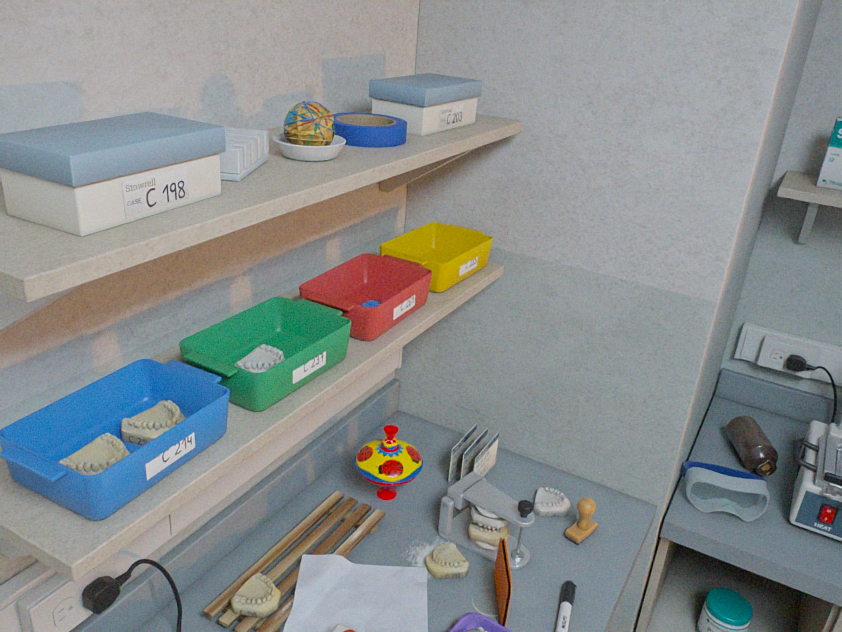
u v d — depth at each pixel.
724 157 1.129
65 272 0.535
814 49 1.531
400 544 1.240
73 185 0.566
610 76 1.171
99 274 0.562
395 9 1.228
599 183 1.238
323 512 1.269
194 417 0.736
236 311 1.076
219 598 1.081
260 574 1.098
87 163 0.571
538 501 1.350
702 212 1.172
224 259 1.023
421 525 1.287
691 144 1.146
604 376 1.354
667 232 1.210
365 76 1.204
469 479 1.264
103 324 0.869
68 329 0.827
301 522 1.242
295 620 1.073
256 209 0.701
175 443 0.722
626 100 1.172
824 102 1.553
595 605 1.149
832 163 1.472
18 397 0.794
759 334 1.750
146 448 0.685
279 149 0.879
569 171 1.256
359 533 1.227
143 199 0.635
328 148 0.863
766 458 1.537
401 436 1.529
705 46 1.091
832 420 1.701
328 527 1.236
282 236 1.124
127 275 0.881
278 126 1.048
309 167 0.847
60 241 0.577
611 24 1.144
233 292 1.059
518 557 1.213
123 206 0.618
